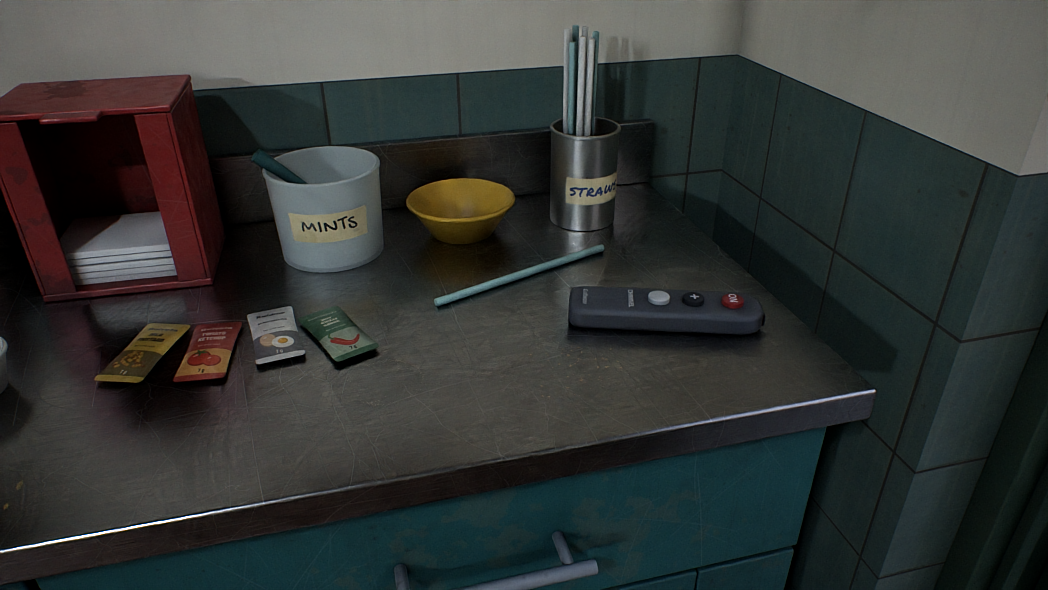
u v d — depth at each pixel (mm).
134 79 712
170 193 674
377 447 524
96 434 537
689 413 556
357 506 500
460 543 586
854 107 728
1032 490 715
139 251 706
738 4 890
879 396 748
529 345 635
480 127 882
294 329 647
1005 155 571
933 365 672
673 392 578
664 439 545
